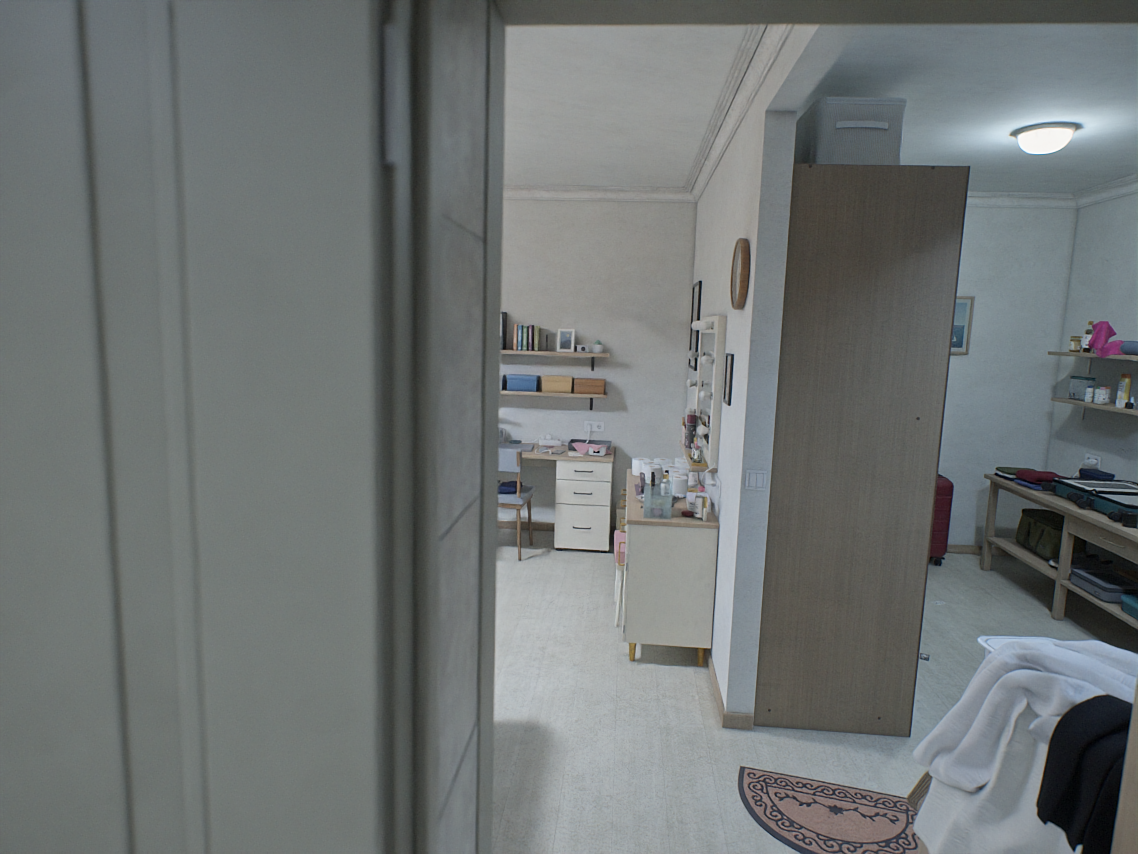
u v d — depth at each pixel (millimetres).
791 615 3033
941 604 4598
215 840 496
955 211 2761
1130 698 1427
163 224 438
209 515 465
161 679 481
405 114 525
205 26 425
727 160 3817
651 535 3559
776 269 2826
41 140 421
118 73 426
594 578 4878
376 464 481
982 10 820
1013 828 1499
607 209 5581
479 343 833
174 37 426
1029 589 4924
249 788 495
